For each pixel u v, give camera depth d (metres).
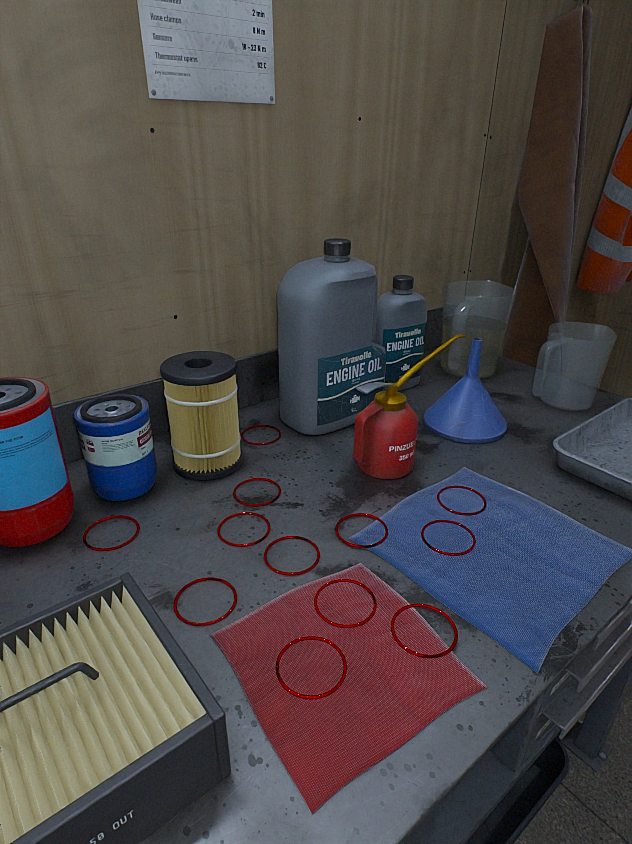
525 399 1.078
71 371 0.825
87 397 0.826
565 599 0.601
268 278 0.991
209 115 0.813
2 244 0.706
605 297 1.949
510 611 0.585
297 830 0.397
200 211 0.860
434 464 0.854
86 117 0.713
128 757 0.389
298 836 0.394
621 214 1.592
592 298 1.884
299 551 0.668
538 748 1.159
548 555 0.666
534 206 1.337
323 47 0.890
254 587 0.613
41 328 0.774
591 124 1.477
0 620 0.566
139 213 0.802
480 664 0.526
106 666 0.444
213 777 0.417
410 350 1.072
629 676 1.177
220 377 0.739
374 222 1.105
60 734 0.404
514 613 0.582
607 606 0.595
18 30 0.636
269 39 0.826
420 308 1.042
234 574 0.631
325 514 0.735
